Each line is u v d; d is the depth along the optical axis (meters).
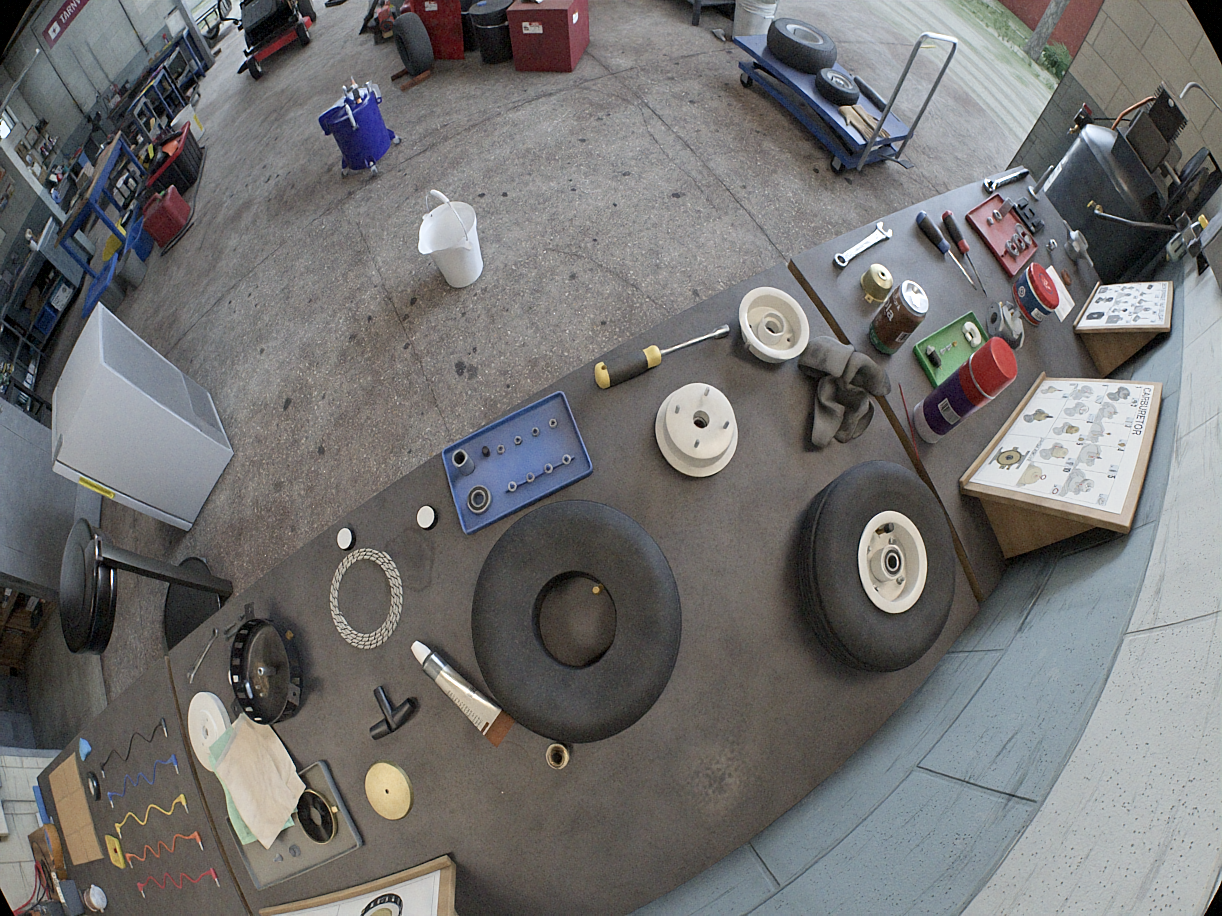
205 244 2.048
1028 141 1.220
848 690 0.536
